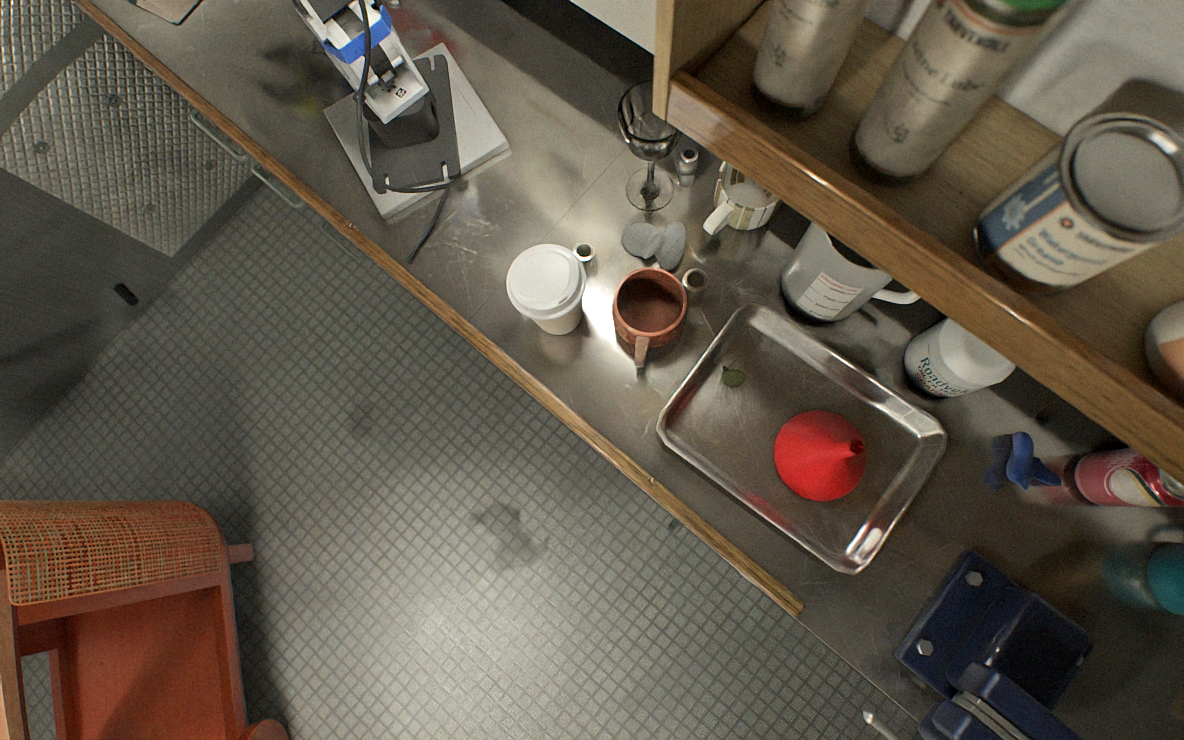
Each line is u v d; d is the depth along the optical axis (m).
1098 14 0.373
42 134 1.310
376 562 1.620
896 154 0.420
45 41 1.198
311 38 0.916
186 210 1.740
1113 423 0.415
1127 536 0.679
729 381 0.738
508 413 1.683
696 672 1.504
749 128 0.440
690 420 0.744
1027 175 0.389
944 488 0.706
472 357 1.726
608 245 0.804
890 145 0.417
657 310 0.772
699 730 1.474
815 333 0.758
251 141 0.853
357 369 1.744
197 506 1.548
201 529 1.479
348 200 0.848
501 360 0.753
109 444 1.751
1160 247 0.434
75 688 1.488
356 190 0.851
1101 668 0.652
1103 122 0.355
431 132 0.813
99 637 1.513
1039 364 0.420
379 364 1.743
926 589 0.683
